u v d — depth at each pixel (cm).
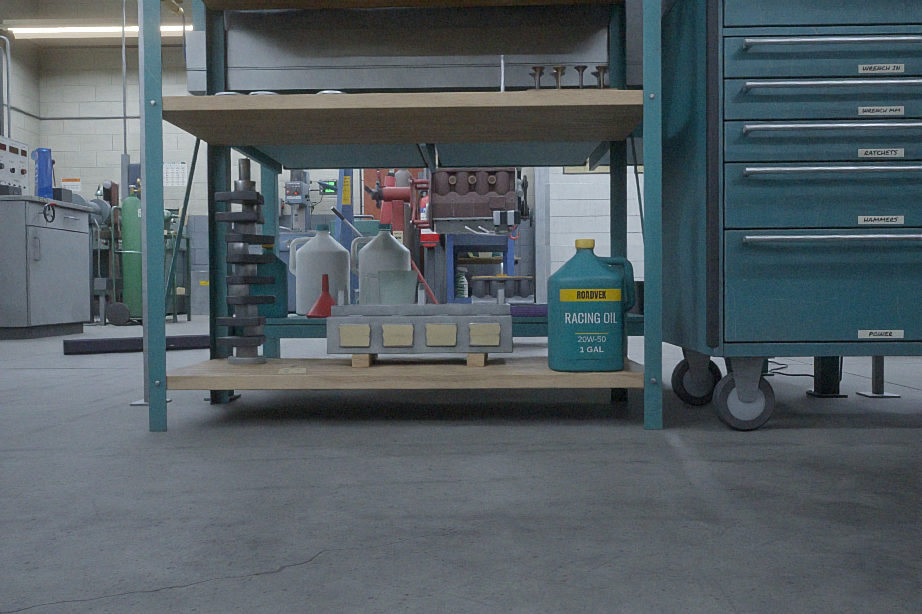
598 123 183.2
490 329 183.0
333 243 247.7
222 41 207.8
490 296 545.3
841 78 155.9
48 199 503.2
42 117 965.8
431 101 165.6
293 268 252.4
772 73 156.2
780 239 153.2
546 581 80.7
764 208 156.7
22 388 243.7
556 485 119.6
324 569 84.6
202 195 965.9
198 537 95.9
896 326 156.6
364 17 209.7
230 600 76.4
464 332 183.7
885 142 155.9
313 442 154.5
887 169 152.5
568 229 940.3
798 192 156.5
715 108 155.9
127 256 669.6
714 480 121.9
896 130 155.8
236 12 210.4
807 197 156.5
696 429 165.2
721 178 156.6
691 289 173.3
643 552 89.2
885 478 122.3
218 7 205.4
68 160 968.7
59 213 521.9
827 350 157.1
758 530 96.9
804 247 156.7
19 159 549.0
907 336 156.5
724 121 162.0
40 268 498.8
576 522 100.8
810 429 164.2
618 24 205.5
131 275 669.9
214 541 94.3
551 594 77.2
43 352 385.1
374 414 188.2
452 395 220.2
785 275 156.8
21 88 929.5
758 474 125.5
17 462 138.6
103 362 329.2
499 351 183.8
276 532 97.6
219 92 193.3
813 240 153.2
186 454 144.2
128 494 116.3
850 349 157.0
